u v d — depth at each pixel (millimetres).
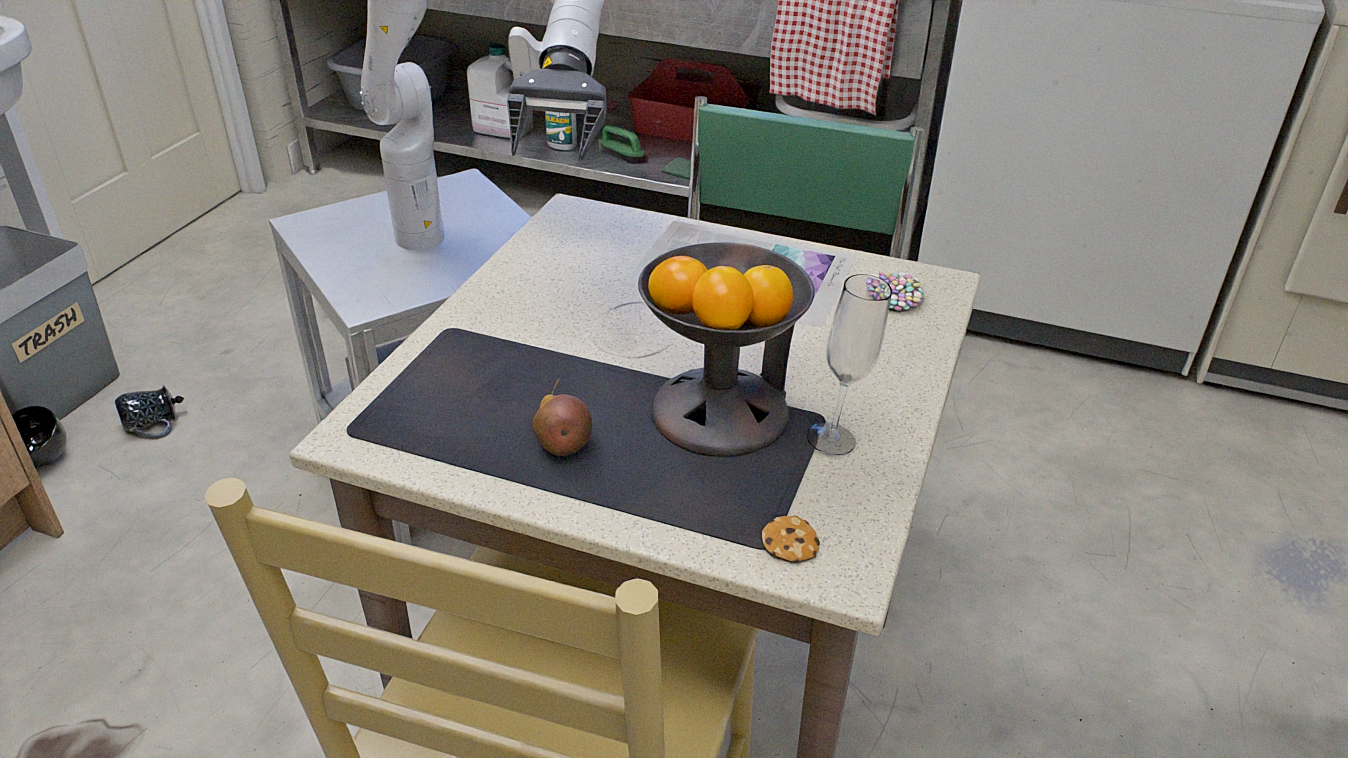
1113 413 2527
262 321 2789
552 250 1628
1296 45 2119
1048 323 2647
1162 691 1888
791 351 1421
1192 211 2371
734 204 1908
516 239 1654
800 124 1783
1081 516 2243
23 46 2092
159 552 2122
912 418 1310
